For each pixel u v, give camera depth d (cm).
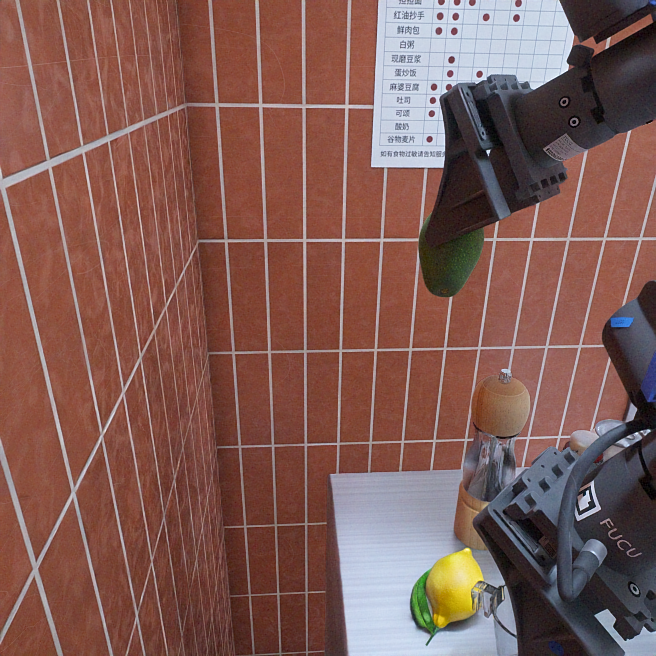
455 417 112.9
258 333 101.9
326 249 96.0
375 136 88.5
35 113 34.2
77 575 39.6
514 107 41.6
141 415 56.9
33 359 33.4
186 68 82.7
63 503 37.4
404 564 59.3
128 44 54.4
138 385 56.0
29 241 33.2
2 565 29.6
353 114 87.1
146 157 60.5
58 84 37.7
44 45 35.6
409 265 98.3
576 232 97.9
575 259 100.0
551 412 114.1
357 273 98.3
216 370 104.6
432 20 82.1
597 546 29.9
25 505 32.2
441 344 105.5
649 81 35.3
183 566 76.9
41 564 34.1
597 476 31.3
